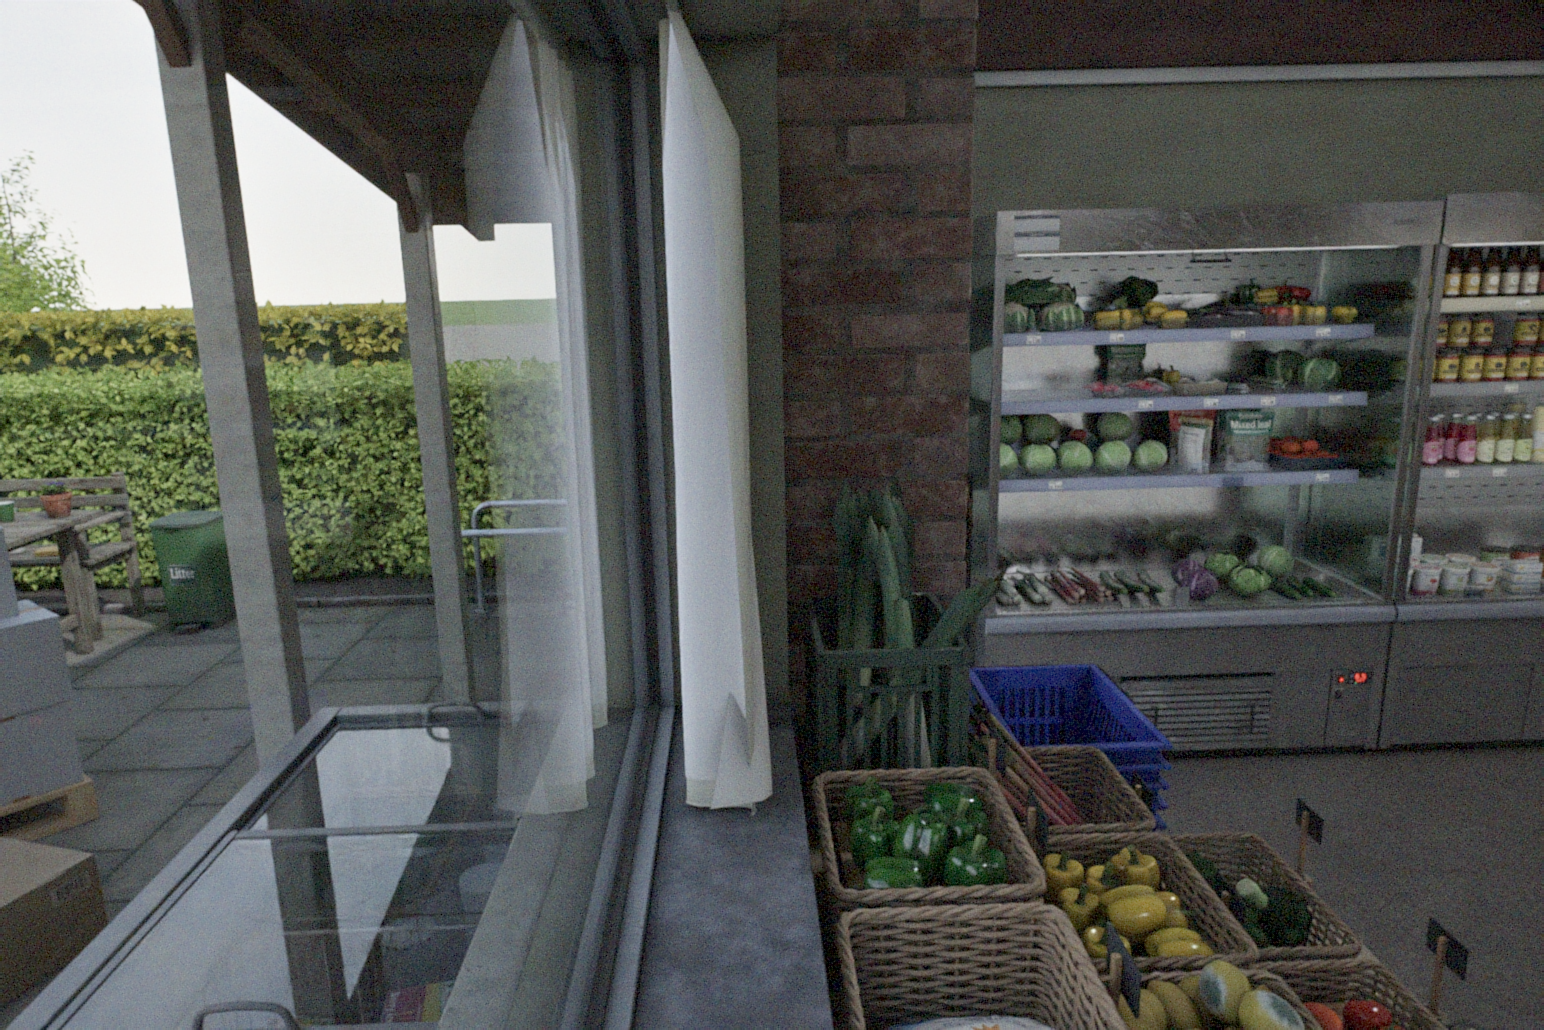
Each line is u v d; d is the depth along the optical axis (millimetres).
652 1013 941
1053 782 1911
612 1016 921
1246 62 4006
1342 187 4188
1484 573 3842
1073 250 3388
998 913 1159
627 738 1223
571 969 802
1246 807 3496
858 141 1704
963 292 1762
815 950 1024
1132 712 2145
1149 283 3955
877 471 1827
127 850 3398
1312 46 3999
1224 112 4111
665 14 1291
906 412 1806
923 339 1779
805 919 1075
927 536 1856
